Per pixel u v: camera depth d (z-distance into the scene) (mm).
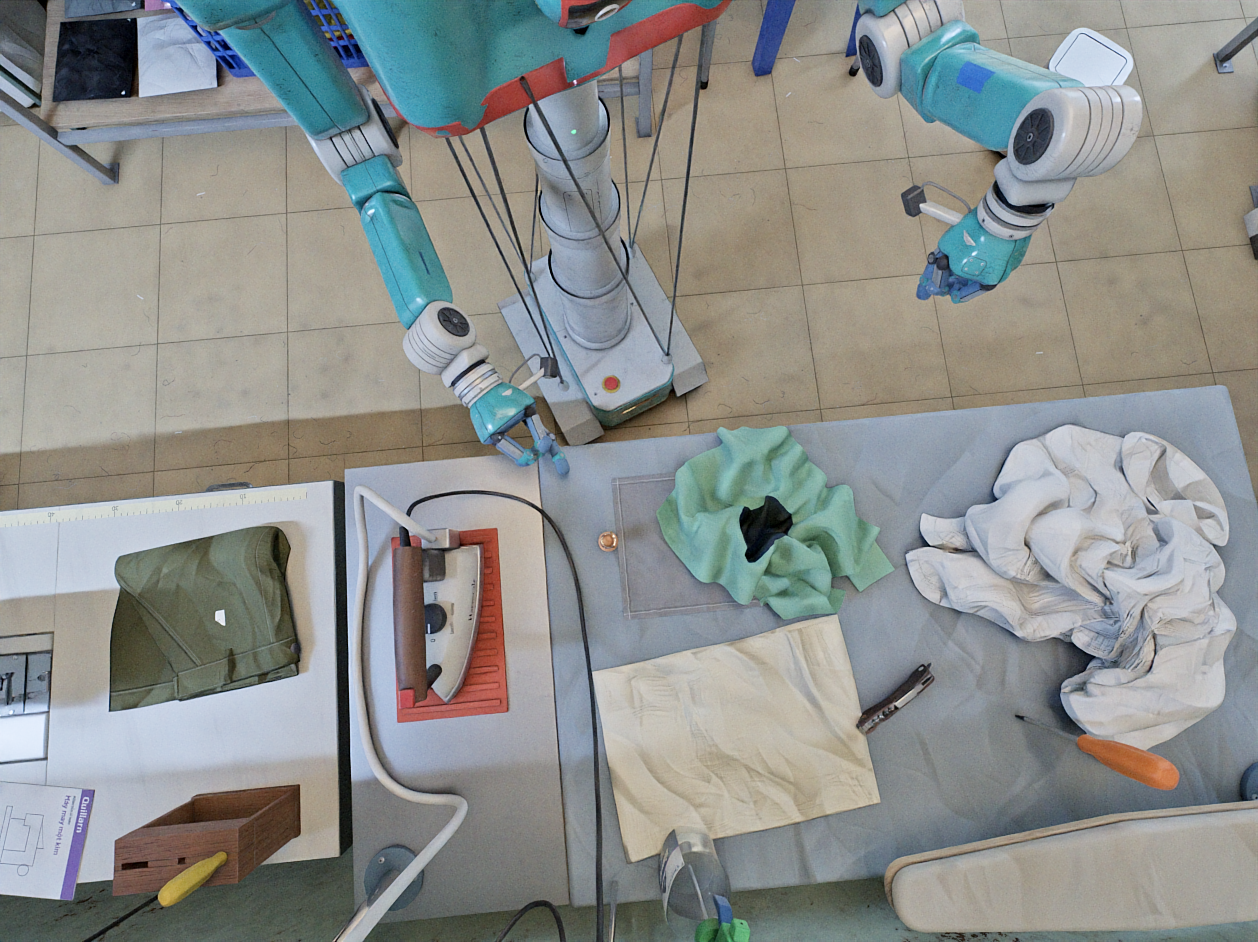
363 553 755
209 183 1779
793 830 716
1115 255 1734
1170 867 572
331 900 868
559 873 721
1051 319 1705
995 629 750
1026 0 1863
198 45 1575
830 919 714
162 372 1691
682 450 786
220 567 828
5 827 802
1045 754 728
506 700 747
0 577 854
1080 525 659
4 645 839
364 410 1672
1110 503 726
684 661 742
